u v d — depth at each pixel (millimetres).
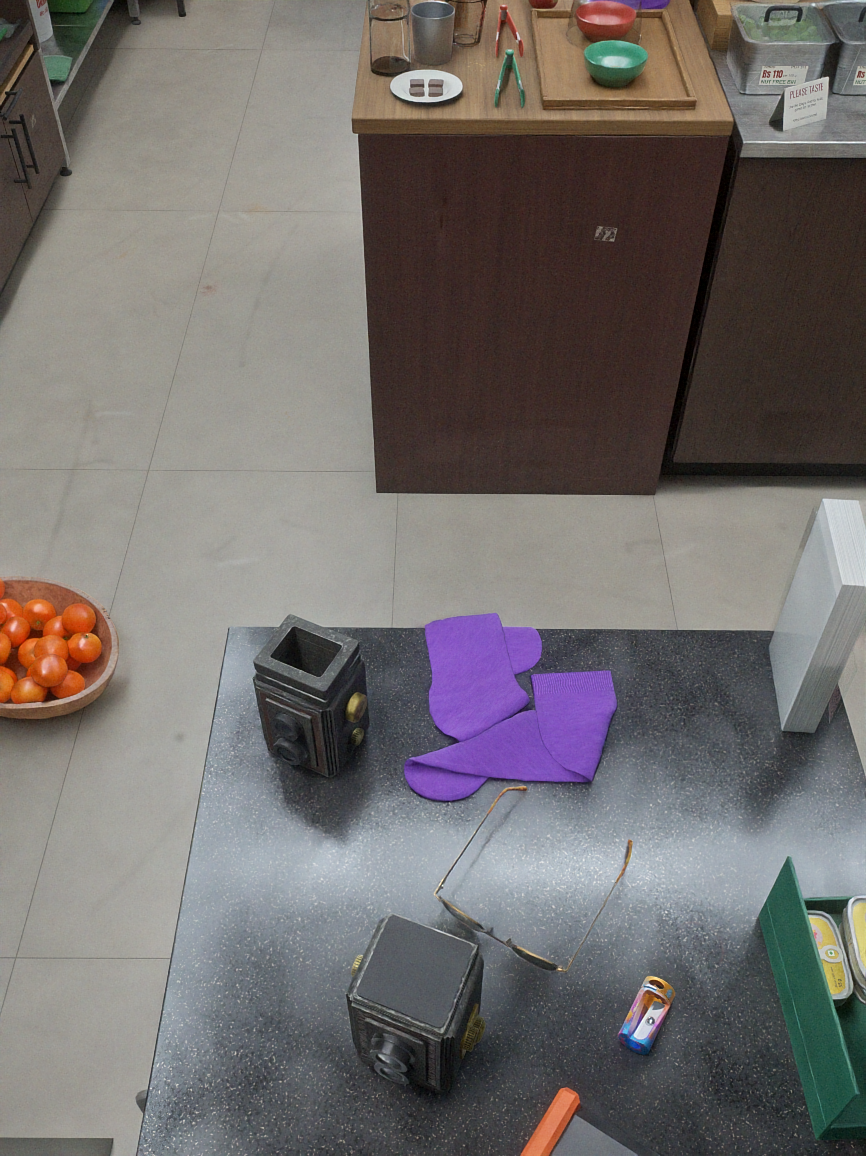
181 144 3738
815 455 2505
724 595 2378
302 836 984
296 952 912
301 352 2956
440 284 2168
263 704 975
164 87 4030
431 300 2196
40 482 2609
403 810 1002
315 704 943
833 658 972
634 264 2133
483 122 1927
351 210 3453
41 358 2933
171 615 2333
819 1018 802
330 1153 810
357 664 971
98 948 1843
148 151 3704
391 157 1975
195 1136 818
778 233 2093
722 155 1969
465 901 943
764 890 951
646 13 2196
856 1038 865
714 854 974
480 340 2266
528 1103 834
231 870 962
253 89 4022
